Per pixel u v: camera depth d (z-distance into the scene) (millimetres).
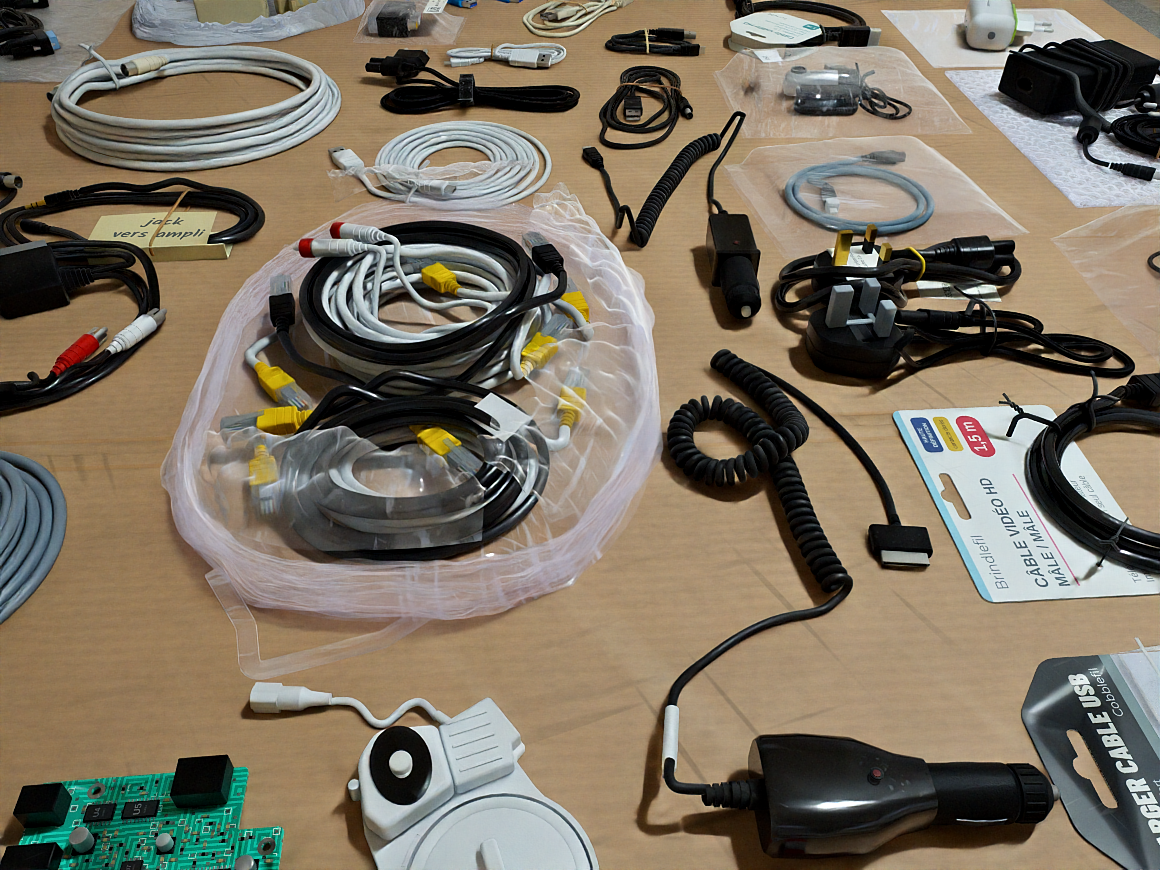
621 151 740
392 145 730
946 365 536
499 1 1013
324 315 510
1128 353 546
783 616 398
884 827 313
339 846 328
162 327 559
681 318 569
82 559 424
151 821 330
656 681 378
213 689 374
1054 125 781
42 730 360
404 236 581
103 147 707
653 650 389
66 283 570
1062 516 438
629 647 390
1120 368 529
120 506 449
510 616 402
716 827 333
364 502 419
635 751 355
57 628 396
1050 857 326
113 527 439
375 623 399
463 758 341
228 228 646
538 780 346
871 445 485
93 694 372
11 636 393
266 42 916
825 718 366
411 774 331
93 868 318
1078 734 362
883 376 524
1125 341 554
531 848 318
